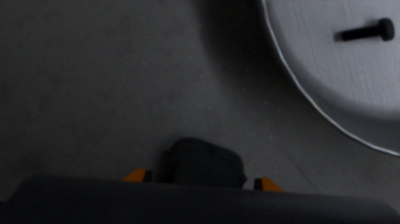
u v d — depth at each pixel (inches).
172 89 6.54
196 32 6.46
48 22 5.75
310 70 7.06
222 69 6.70
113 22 6.05
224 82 6.75
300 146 7.34
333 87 7.24
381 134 6.96
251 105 6.96
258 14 6.67
